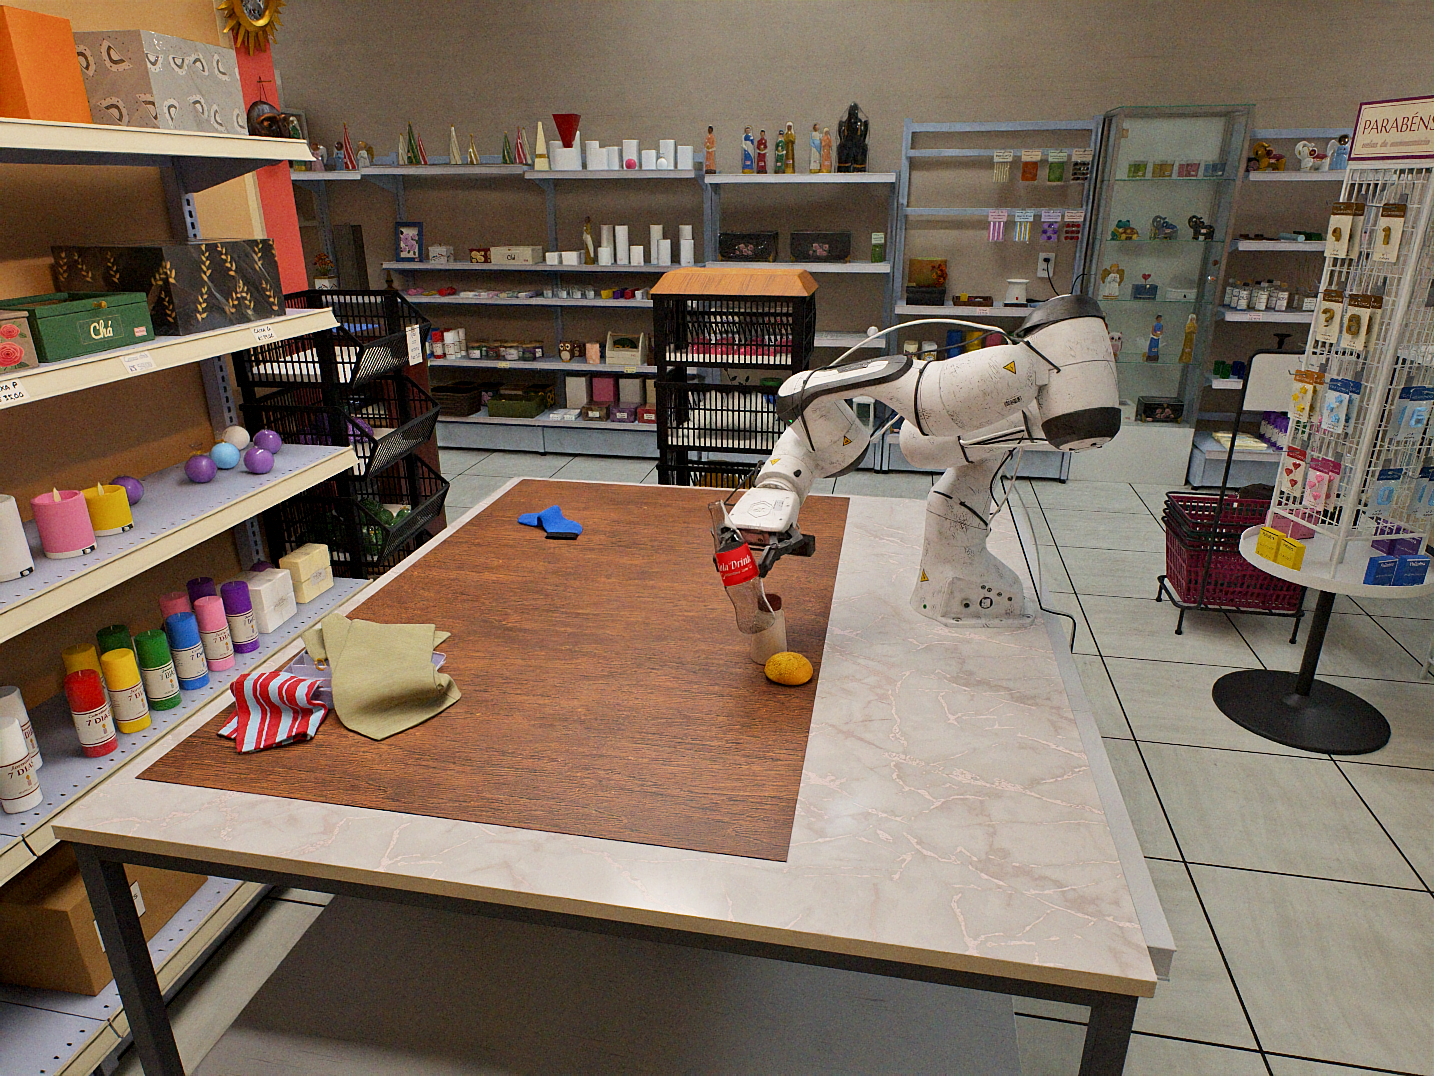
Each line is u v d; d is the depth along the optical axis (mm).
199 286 1749
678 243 5094
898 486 4700
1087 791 1189
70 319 1491
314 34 5077
